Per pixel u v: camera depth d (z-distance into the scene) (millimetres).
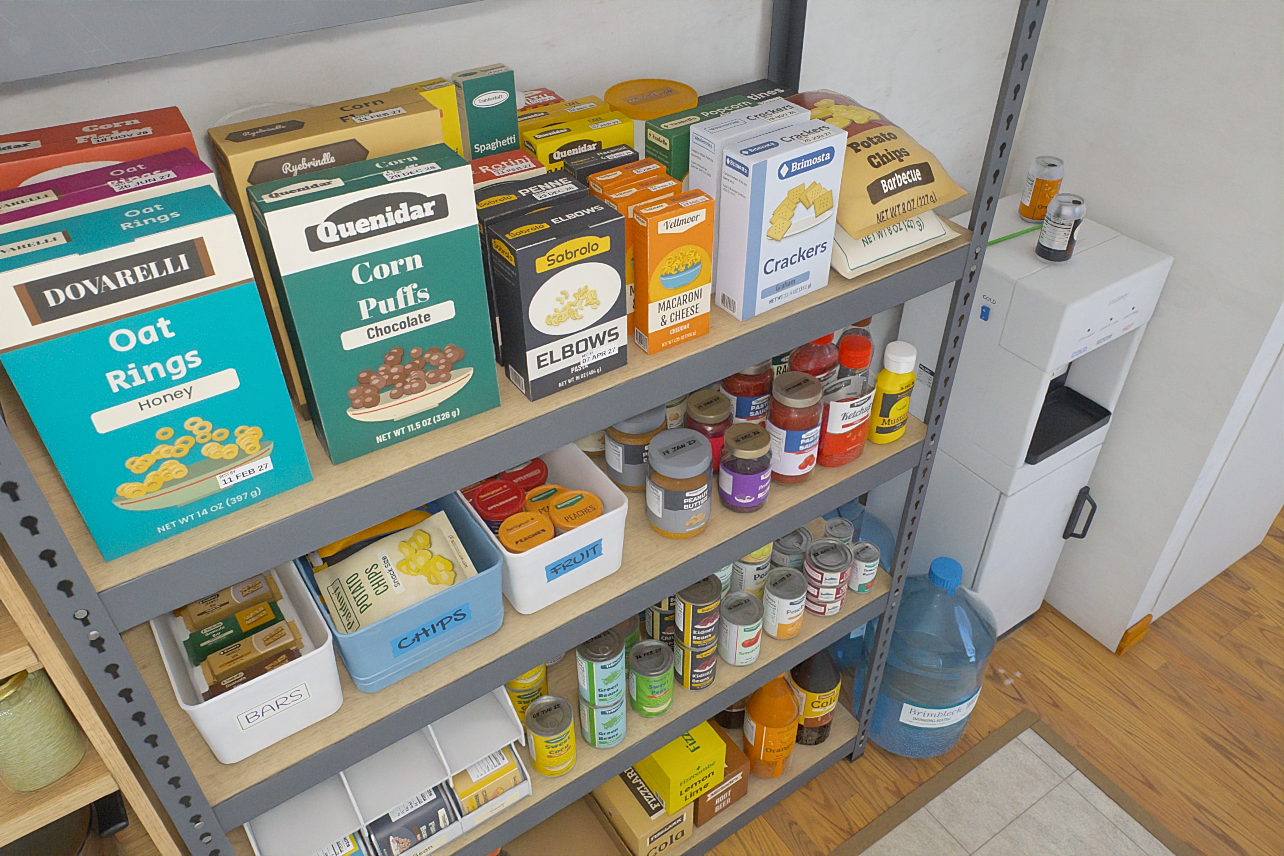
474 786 1435
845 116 1316
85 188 830
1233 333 1882
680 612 1546
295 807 1323
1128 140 1918
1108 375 2050
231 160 868
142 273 777
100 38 648
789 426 1429
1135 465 2174
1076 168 2033
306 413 1049
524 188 1069
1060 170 1901
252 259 961
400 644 1176
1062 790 2136
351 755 1180
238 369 868
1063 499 2196
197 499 913
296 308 880
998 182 1323
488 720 1424
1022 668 2389
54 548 817
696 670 1616
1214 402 1965
